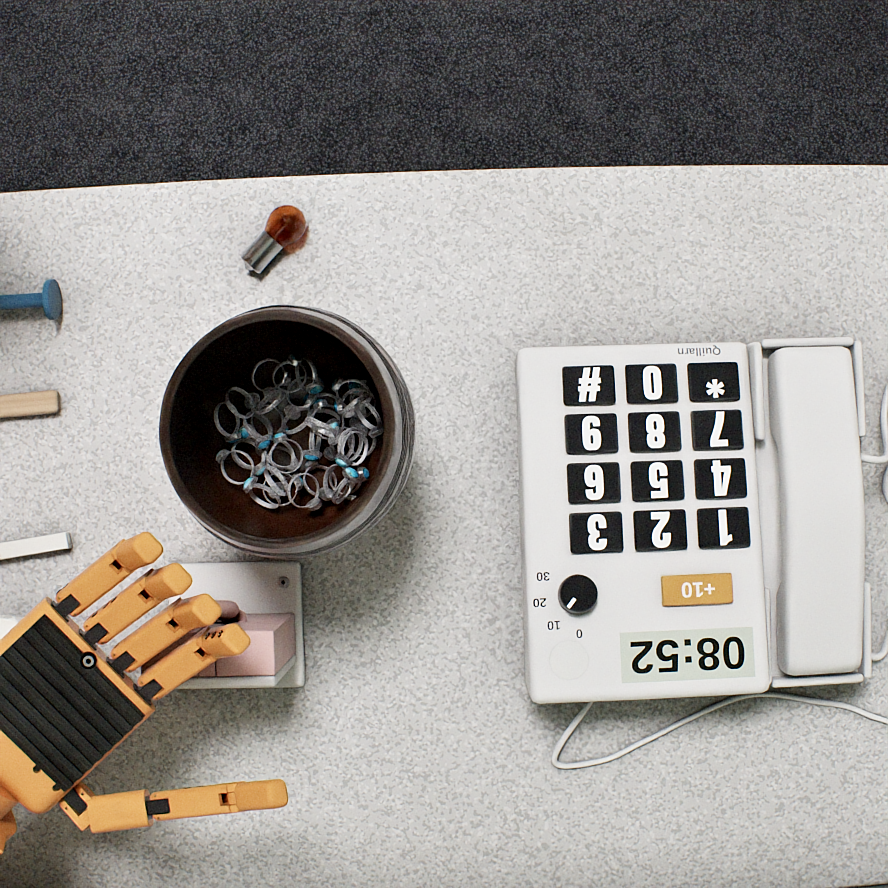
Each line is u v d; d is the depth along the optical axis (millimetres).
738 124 1646
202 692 740
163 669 615
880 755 739
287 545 584
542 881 737
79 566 743
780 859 737
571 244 750
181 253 750
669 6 1652
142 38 1650
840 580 682
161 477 745
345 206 751
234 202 751
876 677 741
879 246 750
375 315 748
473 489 745
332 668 741
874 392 747
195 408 658
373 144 1645
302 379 696
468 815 738
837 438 686
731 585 689
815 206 751
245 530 646
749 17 1652
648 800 738
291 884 736
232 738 739
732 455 707
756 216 751
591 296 749
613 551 694
